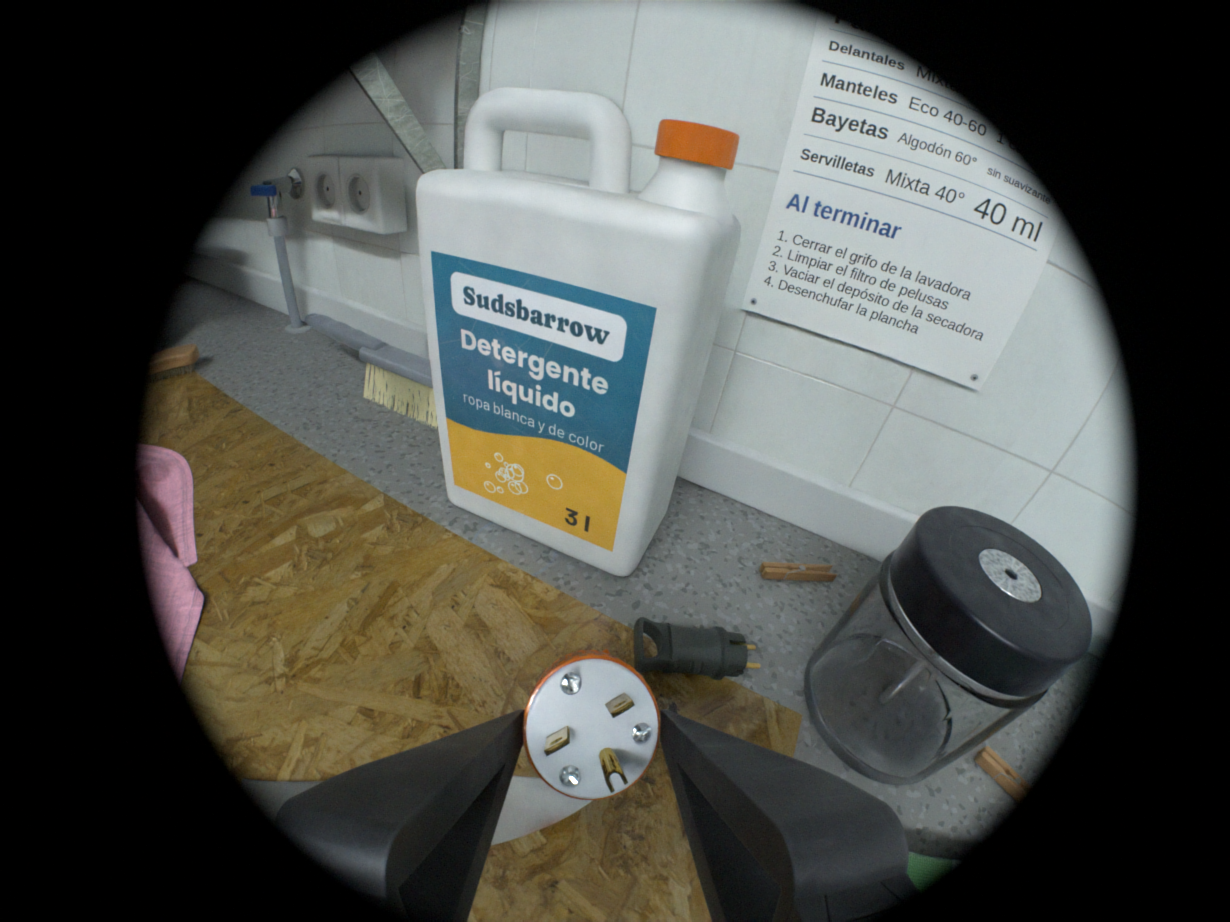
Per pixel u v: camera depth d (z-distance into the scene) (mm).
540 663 295
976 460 358
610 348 247
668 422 271
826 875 53
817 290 347
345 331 499
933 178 271
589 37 316
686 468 479
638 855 214
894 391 363
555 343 259
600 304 235
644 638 323
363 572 325
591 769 113
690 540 414
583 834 219
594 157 234
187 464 373
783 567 391
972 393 334
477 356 287
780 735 279
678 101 319
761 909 74
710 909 80
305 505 366
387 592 316
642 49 307
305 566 318
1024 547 230
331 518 360
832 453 416
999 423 335
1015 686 180
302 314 659
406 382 488
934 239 291
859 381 372
